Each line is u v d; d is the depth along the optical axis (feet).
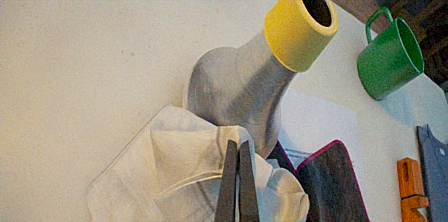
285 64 0.460
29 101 0.606
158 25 0.861
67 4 0.743
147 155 0.601
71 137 0.635
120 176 0.568
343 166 0.994
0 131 0.546
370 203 1.012
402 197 1.102
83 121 0.663
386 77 1.111
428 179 1.232
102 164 0.651
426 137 1.407
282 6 0.426
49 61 0.665
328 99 1.091
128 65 0.772
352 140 1.077
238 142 0.394
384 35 1.099
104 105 0.703
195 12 0.943
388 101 1.331
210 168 0.462
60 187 0.582
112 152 0.673
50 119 0.621
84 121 0.664
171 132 0.480
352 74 1.237
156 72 0.803
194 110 0.644
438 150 1.467
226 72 0.594
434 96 1.763
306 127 0.983
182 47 0.871
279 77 0.503
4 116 0.561
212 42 0.929
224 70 0.603
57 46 0.689
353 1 6.744
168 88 0.803
